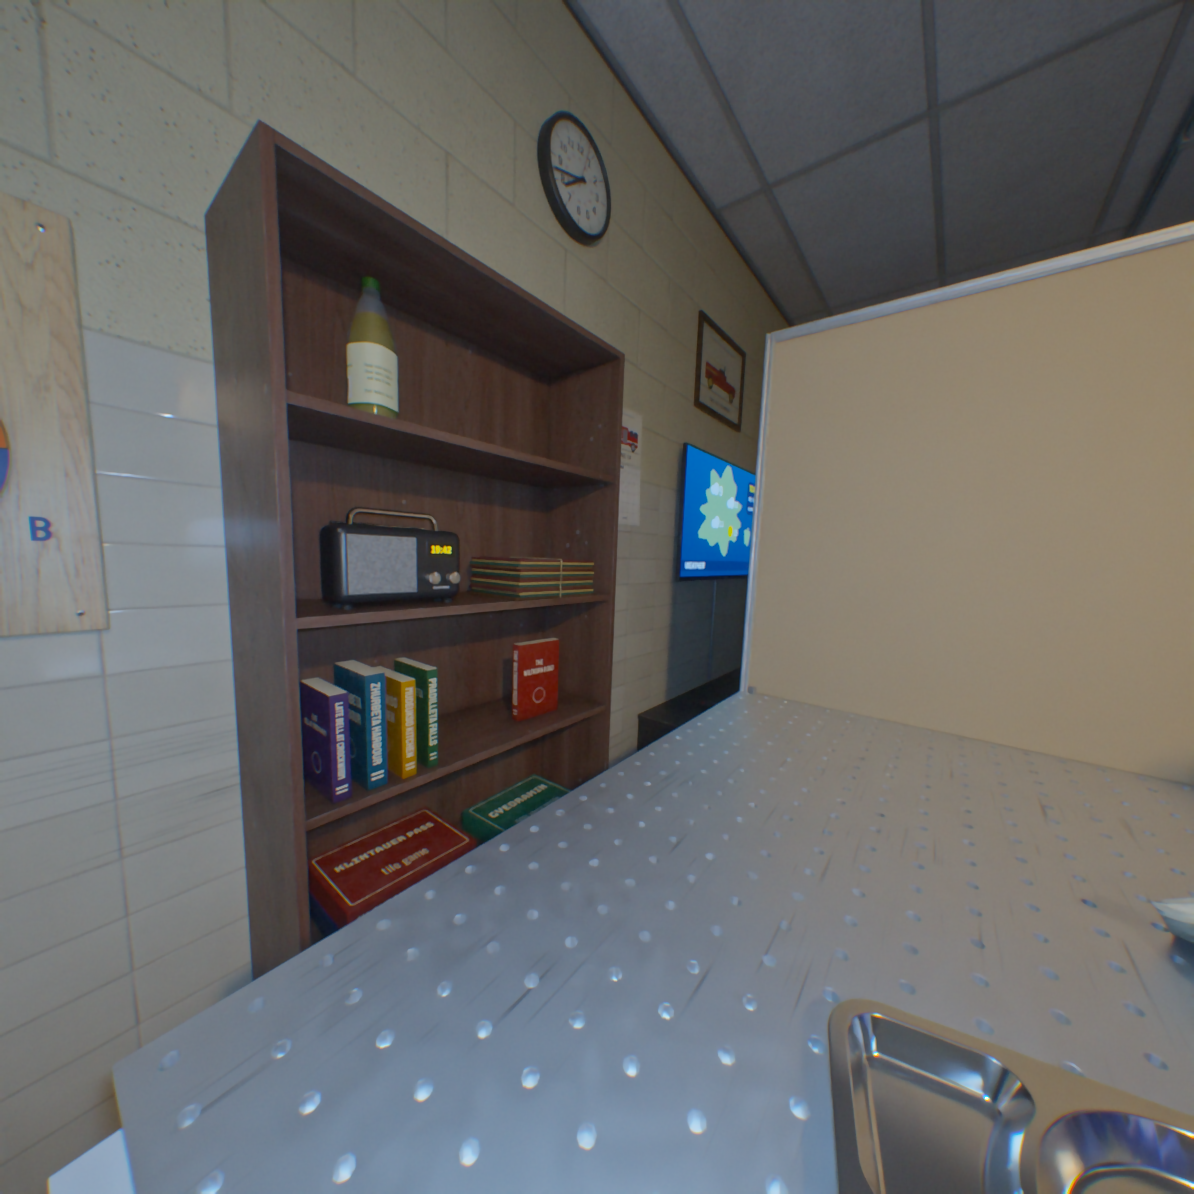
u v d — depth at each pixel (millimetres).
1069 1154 277
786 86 1600
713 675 2766
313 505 956
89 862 767
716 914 468
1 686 677
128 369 744
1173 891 527
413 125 1061
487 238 1241
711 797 698
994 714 951
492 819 1253
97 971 788
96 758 761
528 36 1279
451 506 1213
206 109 786
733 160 1903
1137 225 2118
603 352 1236
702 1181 267
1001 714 944
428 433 851
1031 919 477
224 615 875
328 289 937
